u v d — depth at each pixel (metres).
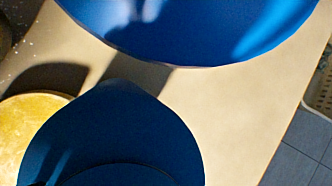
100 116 0.062
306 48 0.302
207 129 0.275
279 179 1.415
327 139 1.491
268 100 0.293
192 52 0.098
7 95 0.219
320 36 0.306
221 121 0.278
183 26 0.087
